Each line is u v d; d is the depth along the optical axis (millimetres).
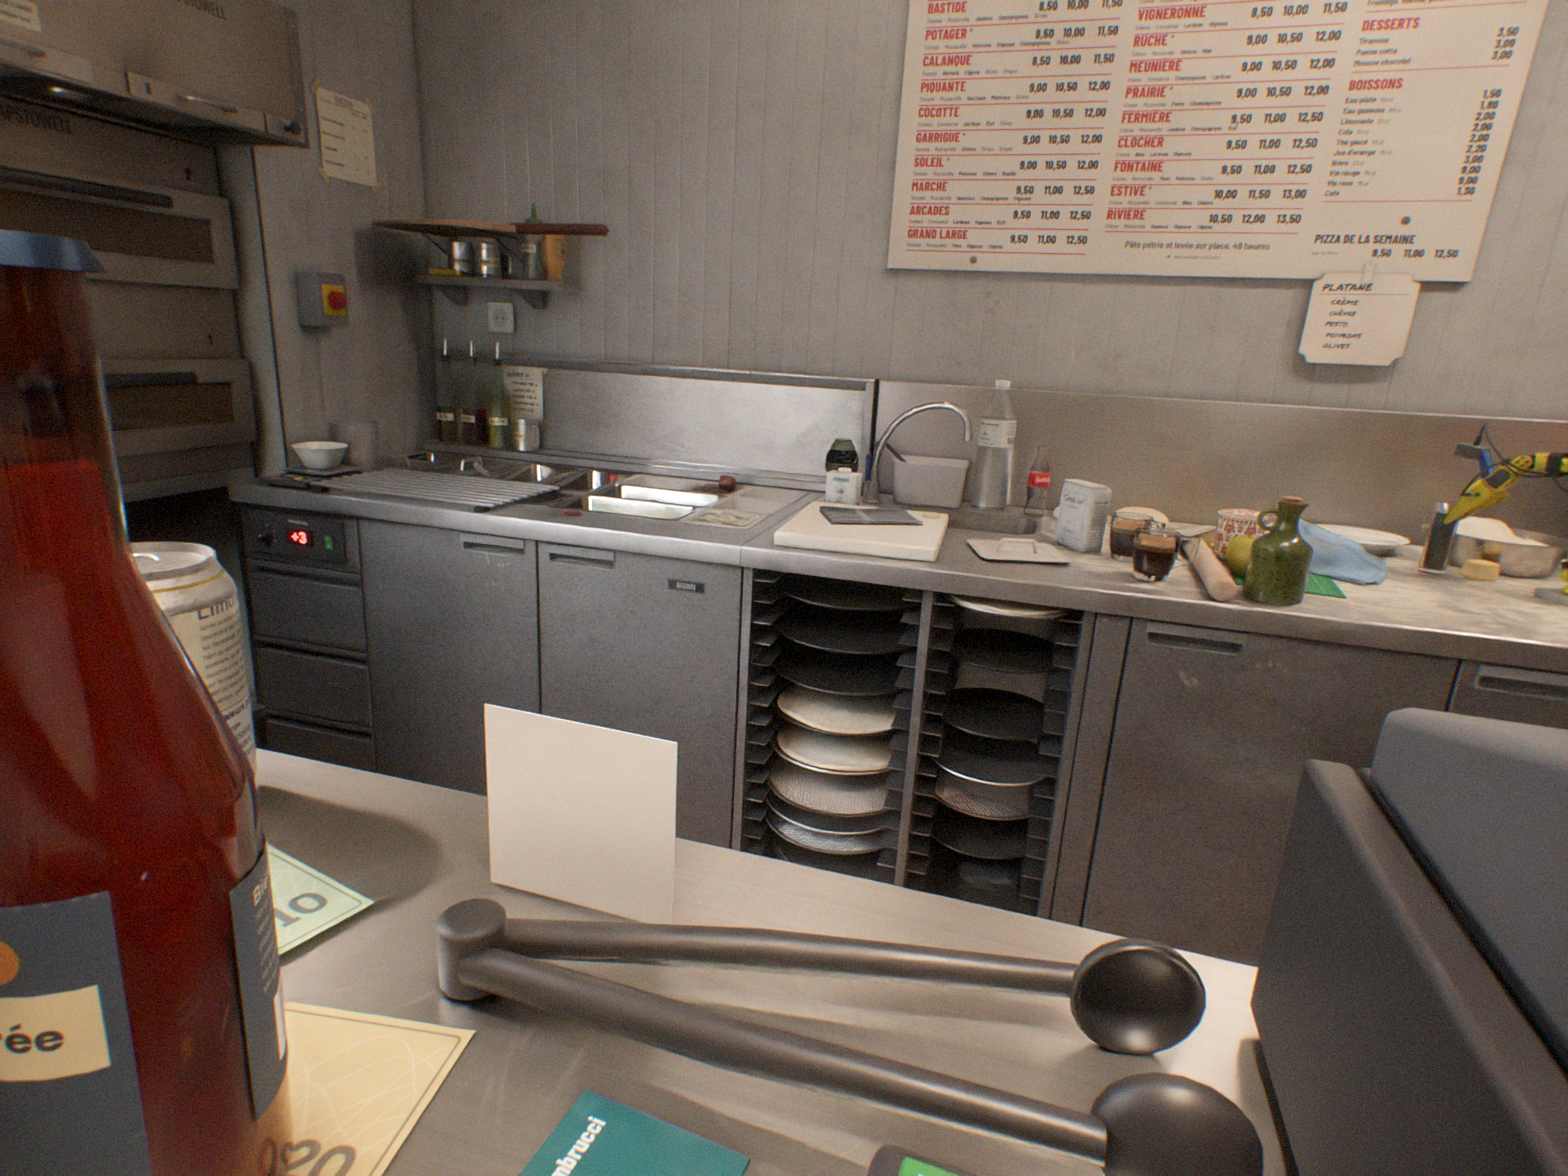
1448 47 1913
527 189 2584
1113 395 2235
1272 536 1565
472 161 2611
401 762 2211
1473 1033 174
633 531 1853
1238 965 342
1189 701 1626
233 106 1880
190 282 2069
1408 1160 190
